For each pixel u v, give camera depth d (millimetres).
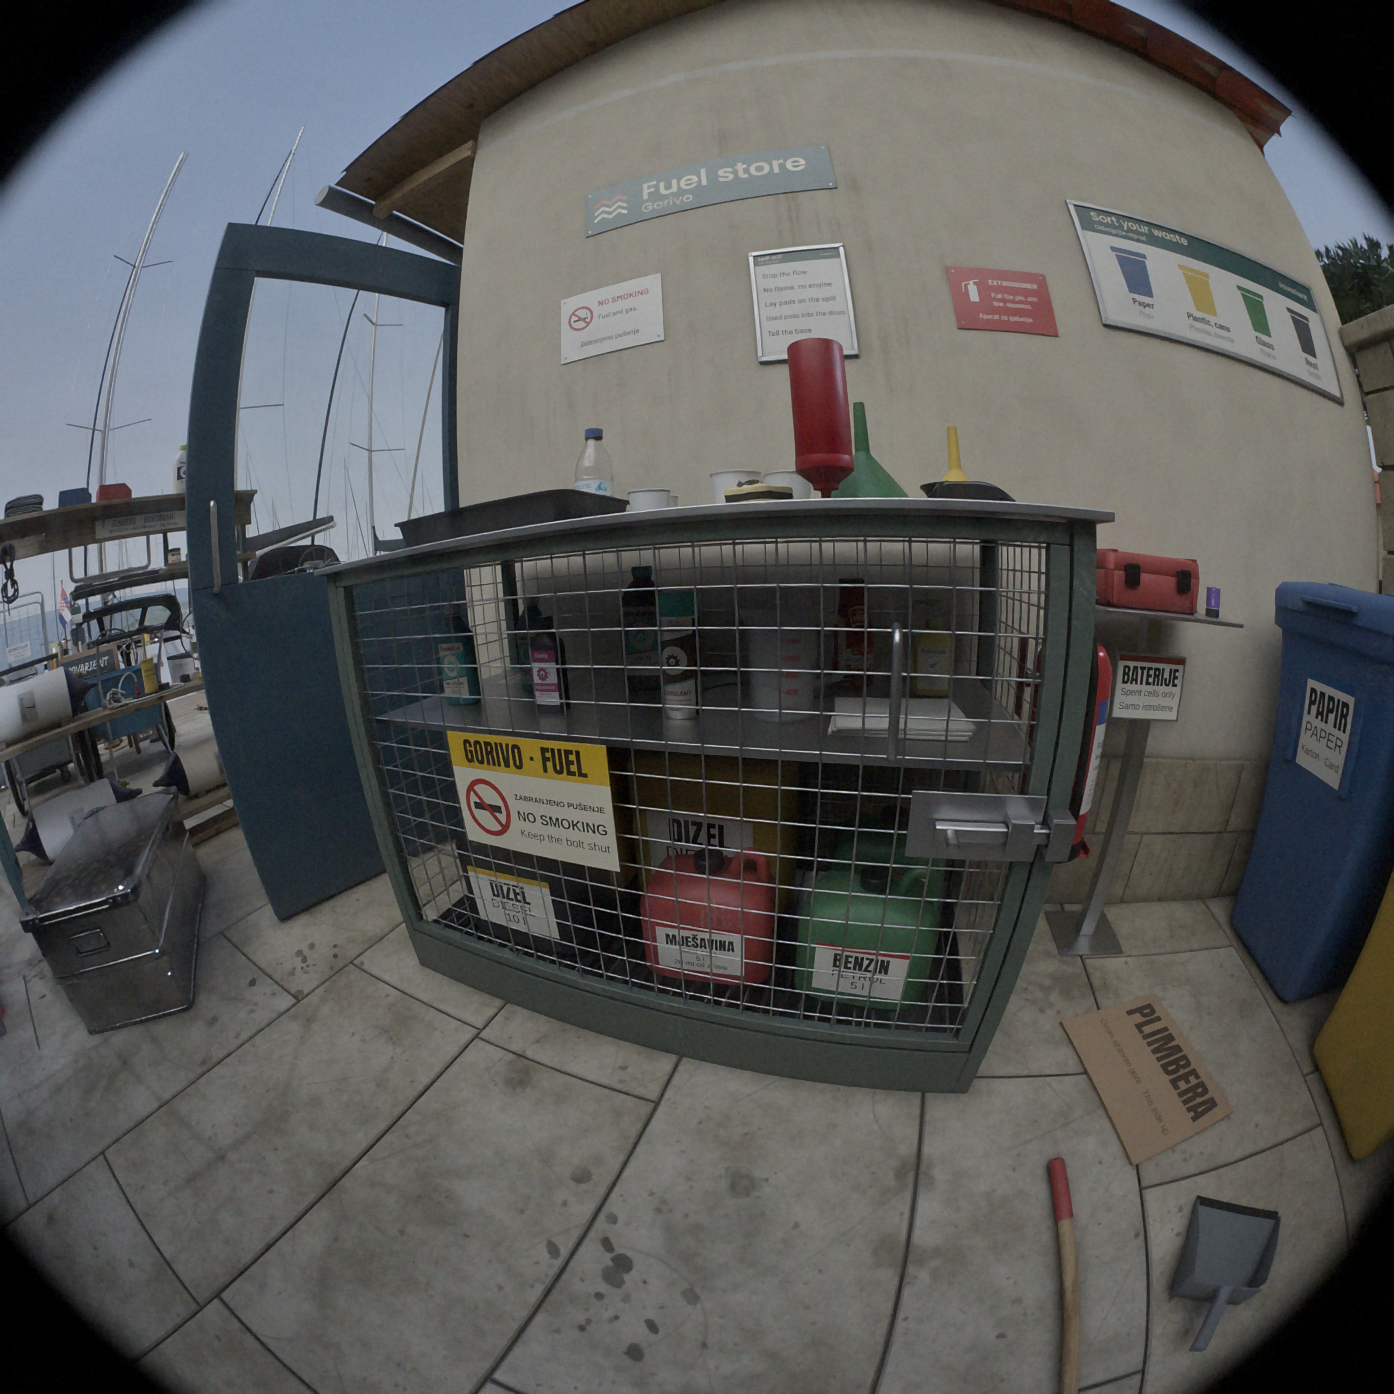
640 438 1220
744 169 900
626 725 830
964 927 1124
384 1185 516
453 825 1711
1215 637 842
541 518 820
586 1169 613
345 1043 807
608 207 1041
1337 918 410
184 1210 285
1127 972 826
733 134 864
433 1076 771
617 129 938
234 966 950
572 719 878
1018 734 677
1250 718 833
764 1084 778
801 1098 738
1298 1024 429
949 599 1021
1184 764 923
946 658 872
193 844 1510
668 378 1153
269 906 1234
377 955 1100
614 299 1127
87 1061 446
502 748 782
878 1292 361
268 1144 513
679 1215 532
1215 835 912
